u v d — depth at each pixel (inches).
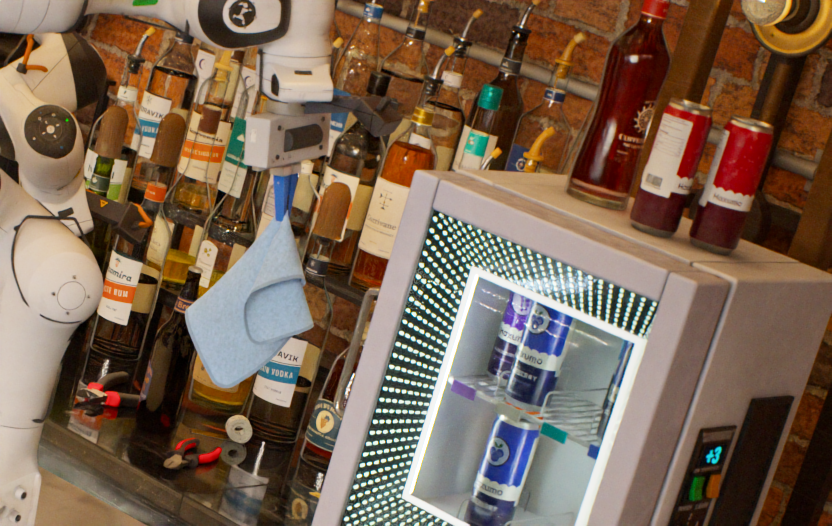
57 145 113.10
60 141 113.14
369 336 106.76
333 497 108.70
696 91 115.04
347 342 146.29
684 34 114.57
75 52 115.73
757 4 109.10
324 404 124.19
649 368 96.75
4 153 116.12
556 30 134.55
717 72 127.59
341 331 146.58
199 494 115.06
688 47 114.44
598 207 106.65
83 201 118.18
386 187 131.62
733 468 103.88
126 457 117.73
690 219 116.84
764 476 106.73
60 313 101.34
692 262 99.07
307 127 104.82
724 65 127.28
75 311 101.52
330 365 131.09
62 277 100.71
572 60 133.91
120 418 124.03
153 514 115.90
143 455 118.80
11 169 141.26
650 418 96.89
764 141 100.92
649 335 96.72
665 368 96.25
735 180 101.34
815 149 123.85
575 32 133.68
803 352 105.20
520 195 104.64
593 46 132.91
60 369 130.12
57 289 100.75
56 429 120.36
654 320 96.52
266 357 107.64
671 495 100.89
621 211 107.33
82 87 116.02
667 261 98.05
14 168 141.42
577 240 98.86
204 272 135.67
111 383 128.82
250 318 106.84
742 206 101.80
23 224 104.09
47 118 113.21
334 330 146.96
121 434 121.30
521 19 131.64
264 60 103.08
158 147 144.42
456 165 133.70
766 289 99.83
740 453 103.80
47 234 102.37
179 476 117.01
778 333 102.46
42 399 106.08
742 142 100.90
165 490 115.27
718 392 100.32
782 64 113.65
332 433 123.92
